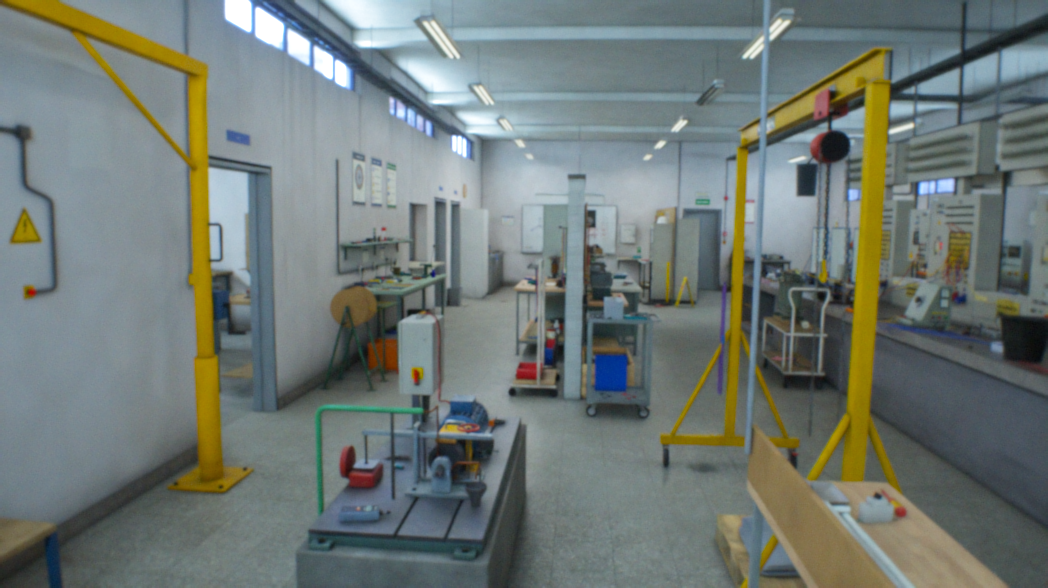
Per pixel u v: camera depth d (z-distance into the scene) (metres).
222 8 4.614
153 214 3.931
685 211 16.921
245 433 5.033
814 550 1.545
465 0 6.301
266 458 4.510
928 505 3.834
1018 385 3.813
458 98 10.804
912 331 5.078
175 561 3.090
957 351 4.368
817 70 8.801
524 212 17.086
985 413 4.135
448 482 2.735
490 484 2.881
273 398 5.623
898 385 5.340
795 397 6.342
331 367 6.420
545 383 6.294
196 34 4.309
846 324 6.454
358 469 2.868
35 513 3.043
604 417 5.630
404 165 9.637
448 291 12.961
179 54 3.599
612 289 8.238
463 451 2.869
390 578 2.350
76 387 3.320
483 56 8.457
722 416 5.689
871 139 2.280
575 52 8.195
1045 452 3.551
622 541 3.404
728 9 6.413
